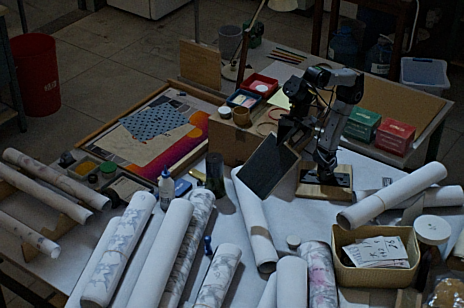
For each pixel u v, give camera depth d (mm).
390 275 2198
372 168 2756
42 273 2305
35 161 2622
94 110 4441
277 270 2176
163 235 2238
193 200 2482
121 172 2699
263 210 2478
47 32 5295
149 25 5391
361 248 2269
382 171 2741
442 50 5081
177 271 2211
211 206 2496
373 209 2332
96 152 2815
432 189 2544
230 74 3253
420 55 5021
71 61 4942
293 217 2526
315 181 2652
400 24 4214
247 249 2396
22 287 2540
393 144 2770
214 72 3127
